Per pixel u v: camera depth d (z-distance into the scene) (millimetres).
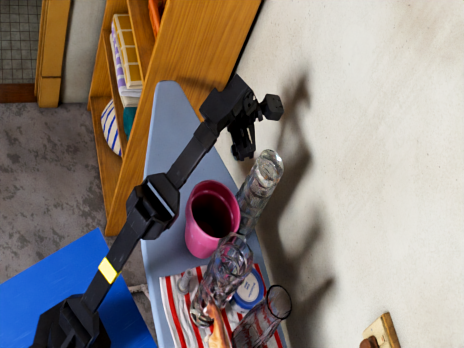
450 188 989
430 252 1040
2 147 2277
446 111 992
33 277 1383
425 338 1055
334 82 1309
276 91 1558
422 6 1035
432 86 1022
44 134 2390
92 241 1498
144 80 1705
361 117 1222
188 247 1384
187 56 1647
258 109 1288
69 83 2431
